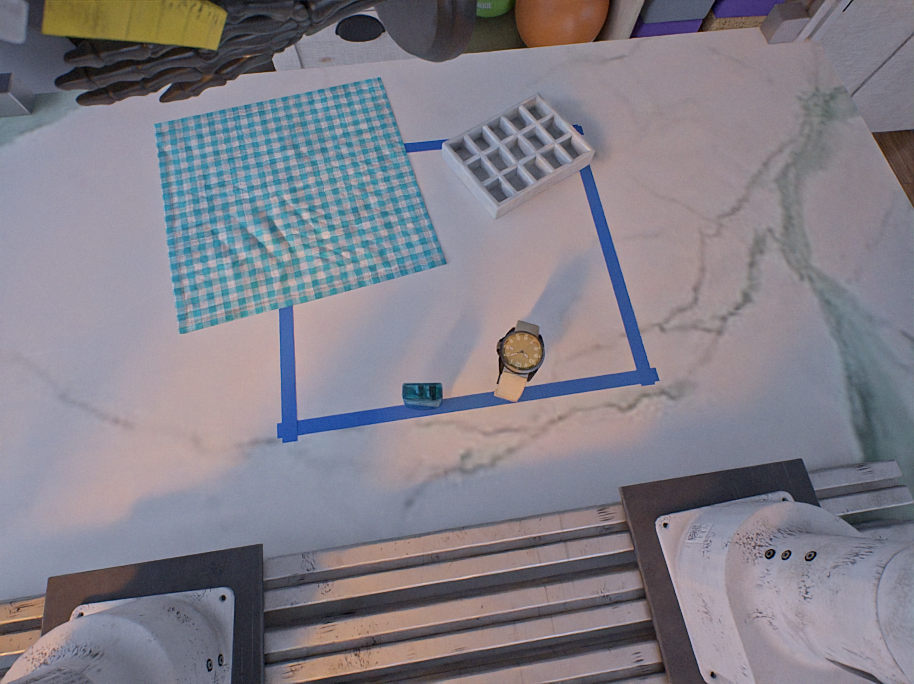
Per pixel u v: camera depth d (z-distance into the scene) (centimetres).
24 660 30.9
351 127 61.8
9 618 38.7
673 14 105.0
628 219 57.8
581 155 57.9
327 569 40.4
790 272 55.7
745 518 34.8
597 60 66.8
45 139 60.4
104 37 14.6
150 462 47.0
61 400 49.0
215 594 38.6
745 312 53.8
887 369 51.7
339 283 54.0
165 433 48.0
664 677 38.1
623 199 58.8
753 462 48.0
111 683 28.8
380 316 52.8
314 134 61.3
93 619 31.8
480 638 38.8
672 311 53.7
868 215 58.6
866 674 25.9
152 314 52.4
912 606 22.5
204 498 45.9
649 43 68.1
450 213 57.6
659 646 38.7
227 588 38.8
